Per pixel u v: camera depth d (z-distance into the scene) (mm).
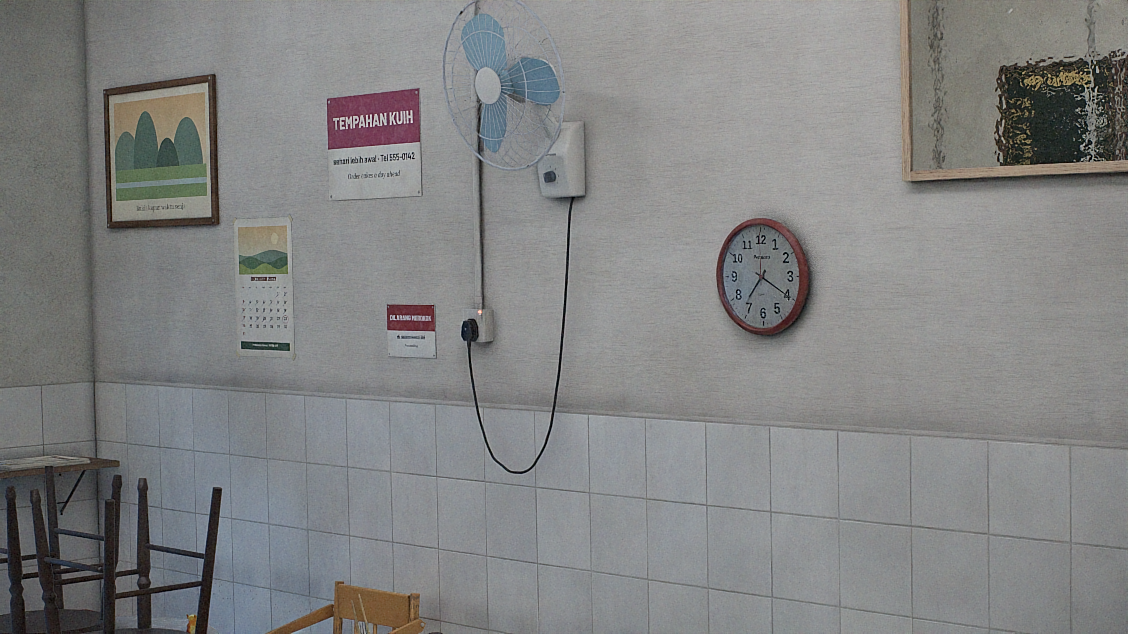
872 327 4411
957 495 4260
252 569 6163
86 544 6784
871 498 4427
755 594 4686
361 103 5676
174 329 6430
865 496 4439
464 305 5398
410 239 5550
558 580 5170
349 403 5773
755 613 4688
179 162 6353
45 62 6651
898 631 4389
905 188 4330
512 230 5246
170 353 6453
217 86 6196
